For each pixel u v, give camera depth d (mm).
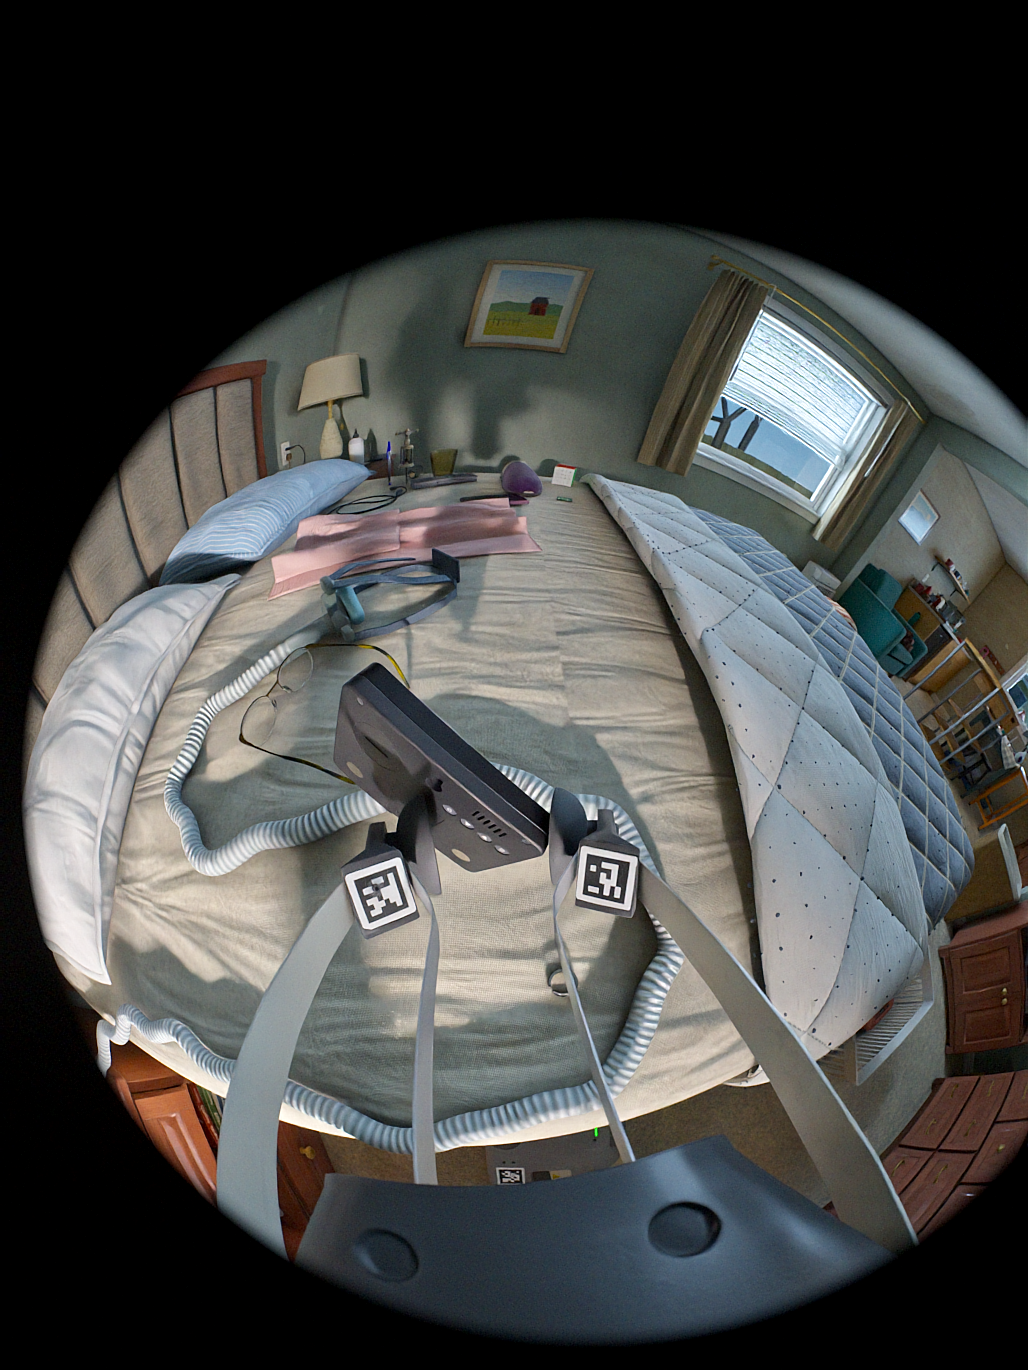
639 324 504
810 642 516
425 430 933
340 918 68
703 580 515
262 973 144
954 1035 734
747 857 294
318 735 245
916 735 555
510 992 198
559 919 231
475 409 904
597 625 406
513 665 336
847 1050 568
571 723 318
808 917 242
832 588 1954
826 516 1493
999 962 631
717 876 277
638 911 248
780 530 1750
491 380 764
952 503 1009
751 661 412
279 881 182
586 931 232
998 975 608
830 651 577
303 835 187
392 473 956
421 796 113
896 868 303
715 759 343
